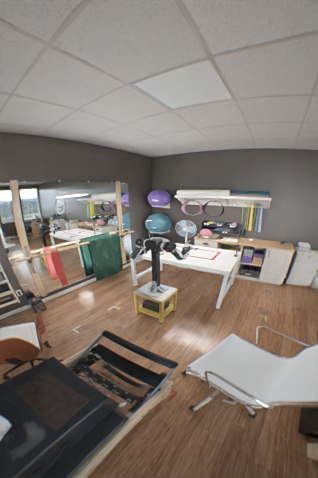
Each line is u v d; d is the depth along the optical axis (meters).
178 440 0.404
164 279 2.953
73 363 0.841
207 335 1.544
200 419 0.553
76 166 2.194
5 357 0.651
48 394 0.384
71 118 1.301
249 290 2.416
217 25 0.252
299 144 1.761
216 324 1.717
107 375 1.009
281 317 1.660
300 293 2.114
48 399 0.357
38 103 0.877
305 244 2.192
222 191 2.638
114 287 2.670
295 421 0.393
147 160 3.403
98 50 0.412
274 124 1.318
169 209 3.646
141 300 2.303
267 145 2.099
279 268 2.356
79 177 2.288
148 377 0.725
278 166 2.257
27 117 1.073
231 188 2.827
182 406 0.684
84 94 0.882
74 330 1.600
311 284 2.196
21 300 1.836
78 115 1.257
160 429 0.489
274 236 2.660
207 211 3.213
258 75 0.572
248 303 2.075
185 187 3.294
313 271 2.120
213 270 1.892
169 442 0.392
